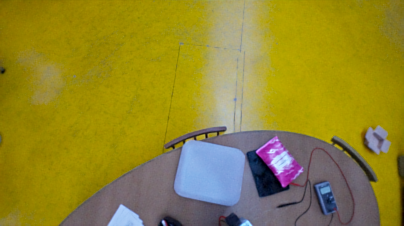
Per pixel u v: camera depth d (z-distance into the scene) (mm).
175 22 2695
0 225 1887
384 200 2024
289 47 2600
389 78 2495
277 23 2717
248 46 2593
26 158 2122
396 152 2190
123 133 2228
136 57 2523
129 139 2209
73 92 2370
